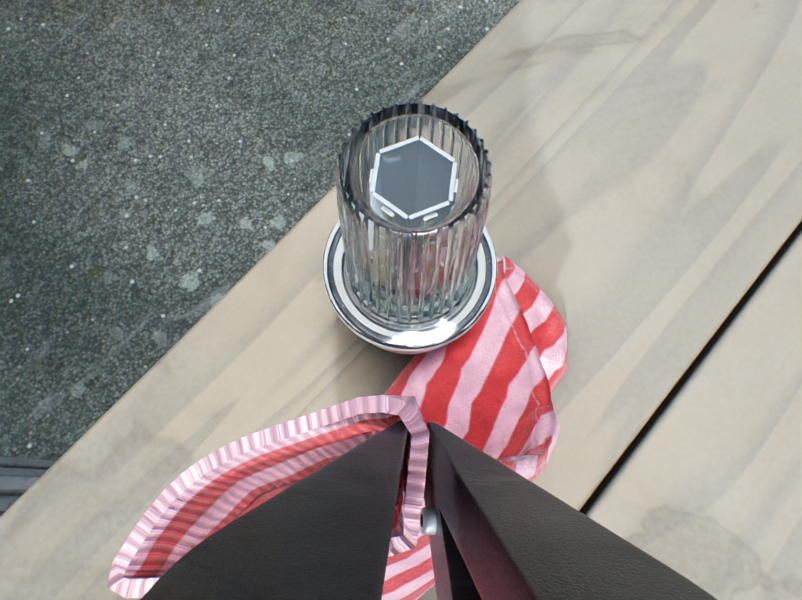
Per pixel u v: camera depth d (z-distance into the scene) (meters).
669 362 0.229
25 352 0.985
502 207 0.246
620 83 0.262
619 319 0.233
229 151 1.084
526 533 0.072
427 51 1.143
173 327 0.996
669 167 0.251
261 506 0.070
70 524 0.213
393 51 1.142
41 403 0.962
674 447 0.221
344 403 0.113
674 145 0.254
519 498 0.082
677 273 0.239
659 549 0.211
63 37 1.149
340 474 0.083
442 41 1.149
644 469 0.219
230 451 0.117
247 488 0.131
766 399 0.226
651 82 0.262
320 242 0.242
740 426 0.223
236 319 0.233
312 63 1.136
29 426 0.952
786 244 0.249
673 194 0.248
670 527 0.213
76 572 0.209
